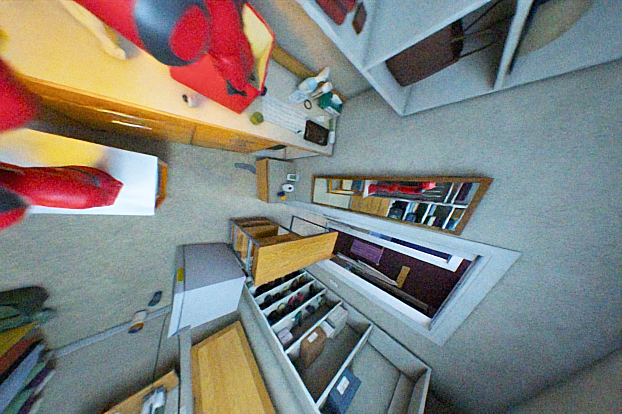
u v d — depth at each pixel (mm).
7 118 127
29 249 949
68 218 1005
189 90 598
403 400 1002
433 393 1037
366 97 991
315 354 1152
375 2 448
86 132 935
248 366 1059
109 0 142
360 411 957
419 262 1955
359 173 1140
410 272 2067
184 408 930
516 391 726
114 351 1208
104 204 601
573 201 526
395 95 709
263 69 540
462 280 847
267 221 1830
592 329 545
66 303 1136
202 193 1470
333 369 1165
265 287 1819
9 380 832
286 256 1261
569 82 492
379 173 1024
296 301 1662
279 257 1206
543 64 503
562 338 598
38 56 395
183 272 1114
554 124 525
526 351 676
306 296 1830
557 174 538
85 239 1086
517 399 728
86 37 427
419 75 622
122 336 1321
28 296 939
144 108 540
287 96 864
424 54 520
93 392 980
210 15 194
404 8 402
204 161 1388
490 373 786
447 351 920
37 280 1011
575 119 496
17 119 132
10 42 369
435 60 546
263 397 915
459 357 878
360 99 1024
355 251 2632
